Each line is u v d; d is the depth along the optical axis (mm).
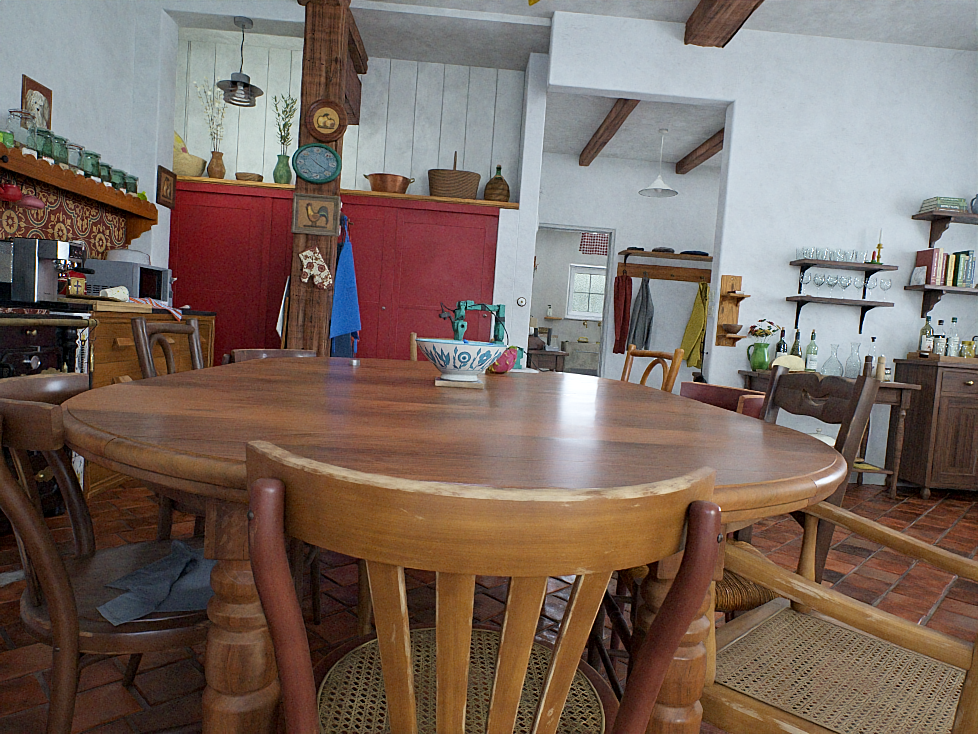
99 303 2941
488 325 5106
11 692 1509
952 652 708
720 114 5159
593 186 6636
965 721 701
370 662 917
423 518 521
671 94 4489
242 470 686
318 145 4257
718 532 592
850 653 1100
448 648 567
